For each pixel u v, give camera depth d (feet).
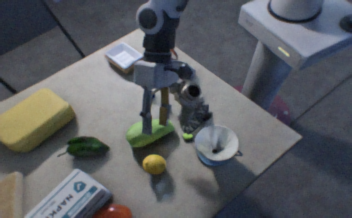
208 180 2.379
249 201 4.549
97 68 3.159
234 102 2.802
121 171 2.467
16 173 2.423
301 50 2.543
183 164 2.470
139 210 2.277
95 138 2.528
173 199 2.308
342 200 4.496
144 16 1.713
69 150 2.409
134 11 7.370
